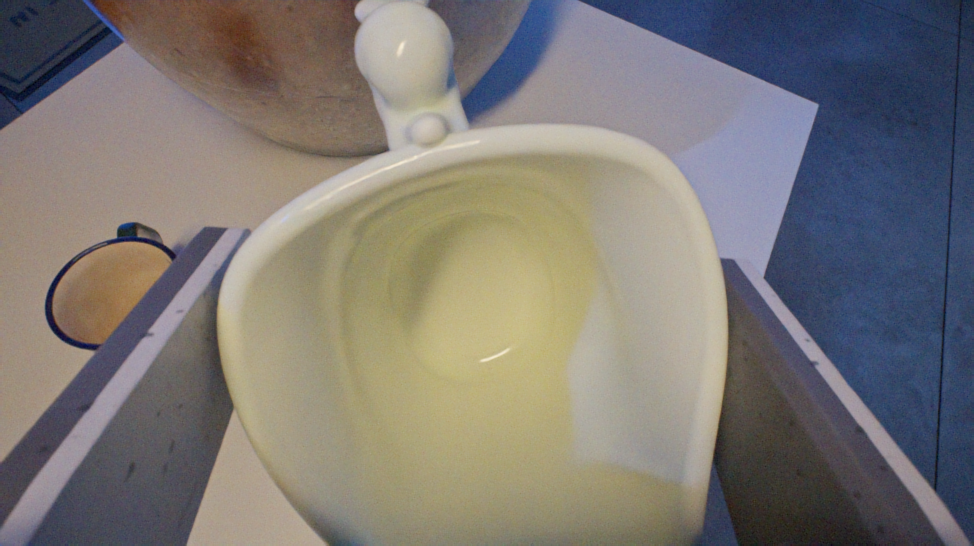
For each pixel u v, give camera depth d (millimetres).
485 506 118
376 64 75
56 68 1449
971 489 1157
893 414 1221
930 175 1589
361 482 94
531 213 148
